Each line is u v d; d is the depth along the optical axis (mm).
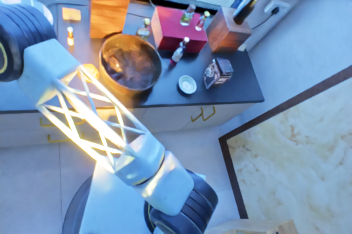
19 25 338
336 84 918
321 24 1260
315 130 1011
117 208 563
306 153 1057
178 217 452
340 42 1177
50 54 370
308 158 1050
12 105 732
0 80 359
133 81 952
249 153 1409
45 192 1136
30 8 377
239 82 1232
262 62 1667
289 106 1124
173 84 1039
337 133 927
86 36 945
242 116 1893
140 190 439
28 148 1178
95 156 429
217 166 1617
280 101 1541
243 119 1884
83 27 956
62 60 385
